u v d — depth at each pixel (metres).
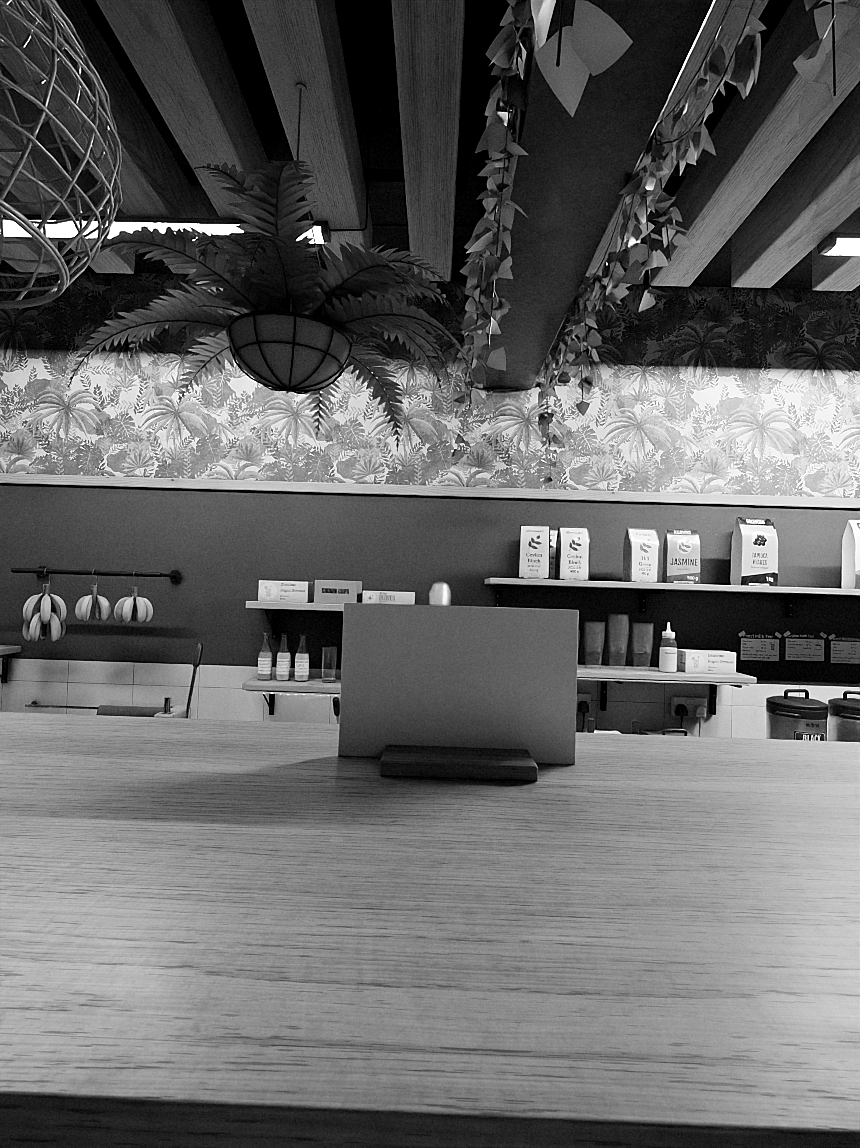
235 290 1.202
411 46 1.196
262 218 1.108
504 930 0.246
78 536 2.692
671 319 2.683
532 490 2.650
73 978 0.208
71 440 2.706
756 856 0.326
